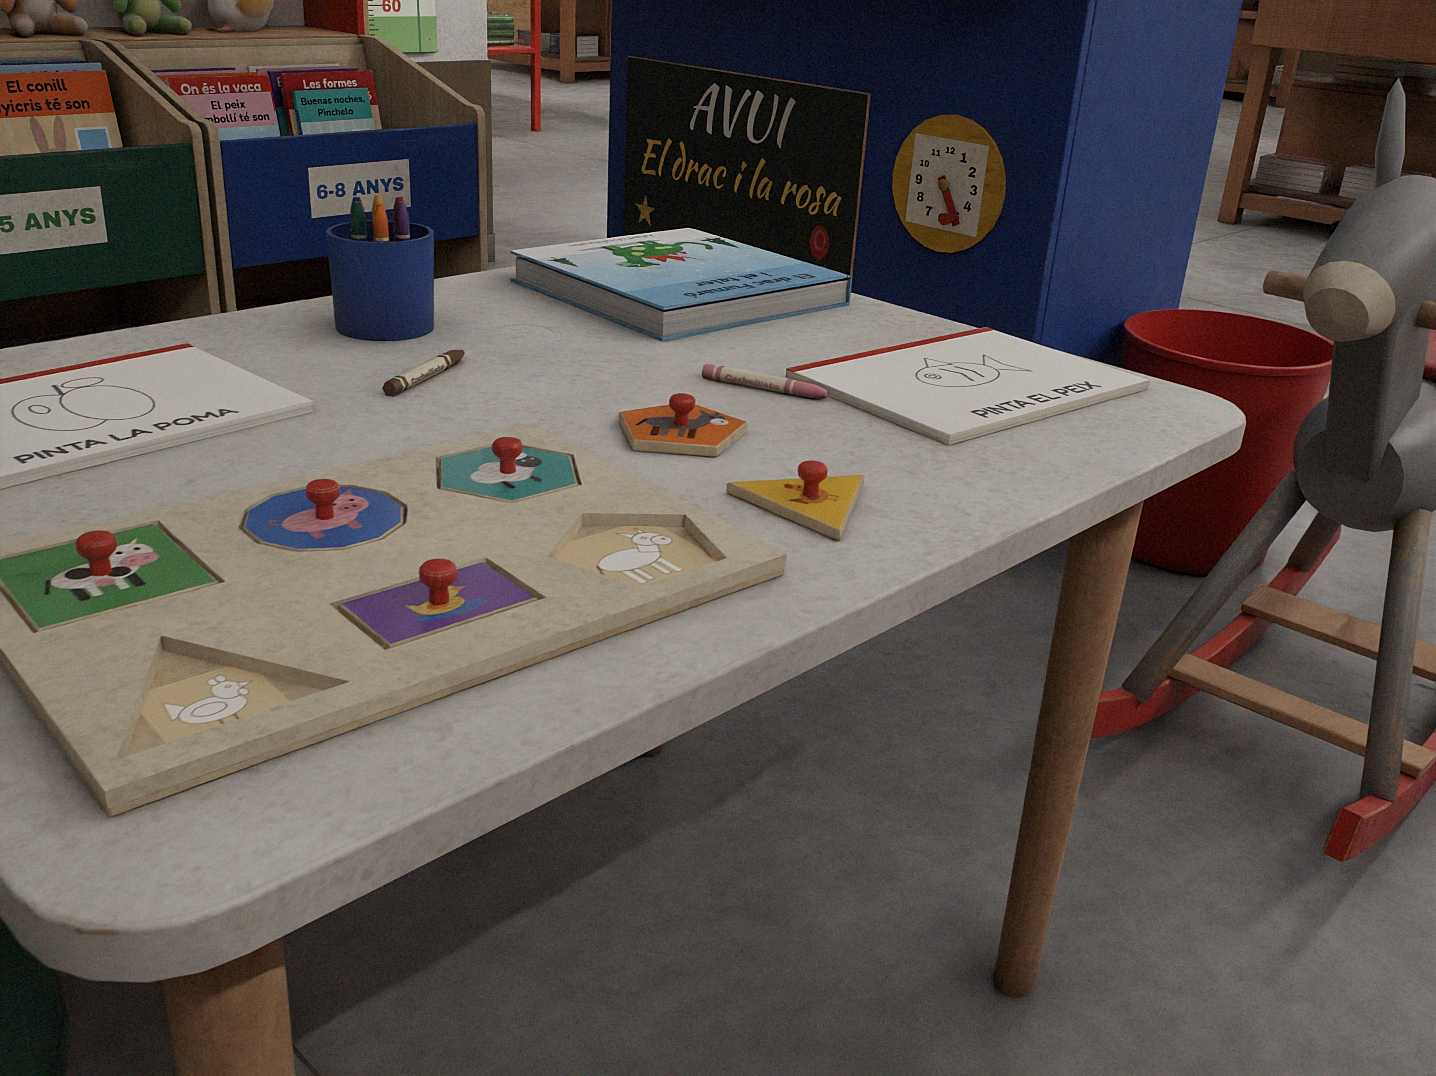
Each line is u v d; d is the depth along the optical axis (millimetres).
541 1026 1042
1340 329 1094
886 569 638
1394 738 1256
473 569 590
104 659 504
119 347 883
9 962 671
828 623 590
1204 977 1133
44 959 402
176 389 794
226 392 794
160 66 2363
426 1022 1040
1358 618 1613
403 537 616
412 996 1064
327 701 486
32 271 1973
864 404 847
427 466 696
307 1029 1027
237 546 598
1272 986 1127
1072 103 1613
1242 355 1952
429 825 450
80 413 749
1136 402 895
